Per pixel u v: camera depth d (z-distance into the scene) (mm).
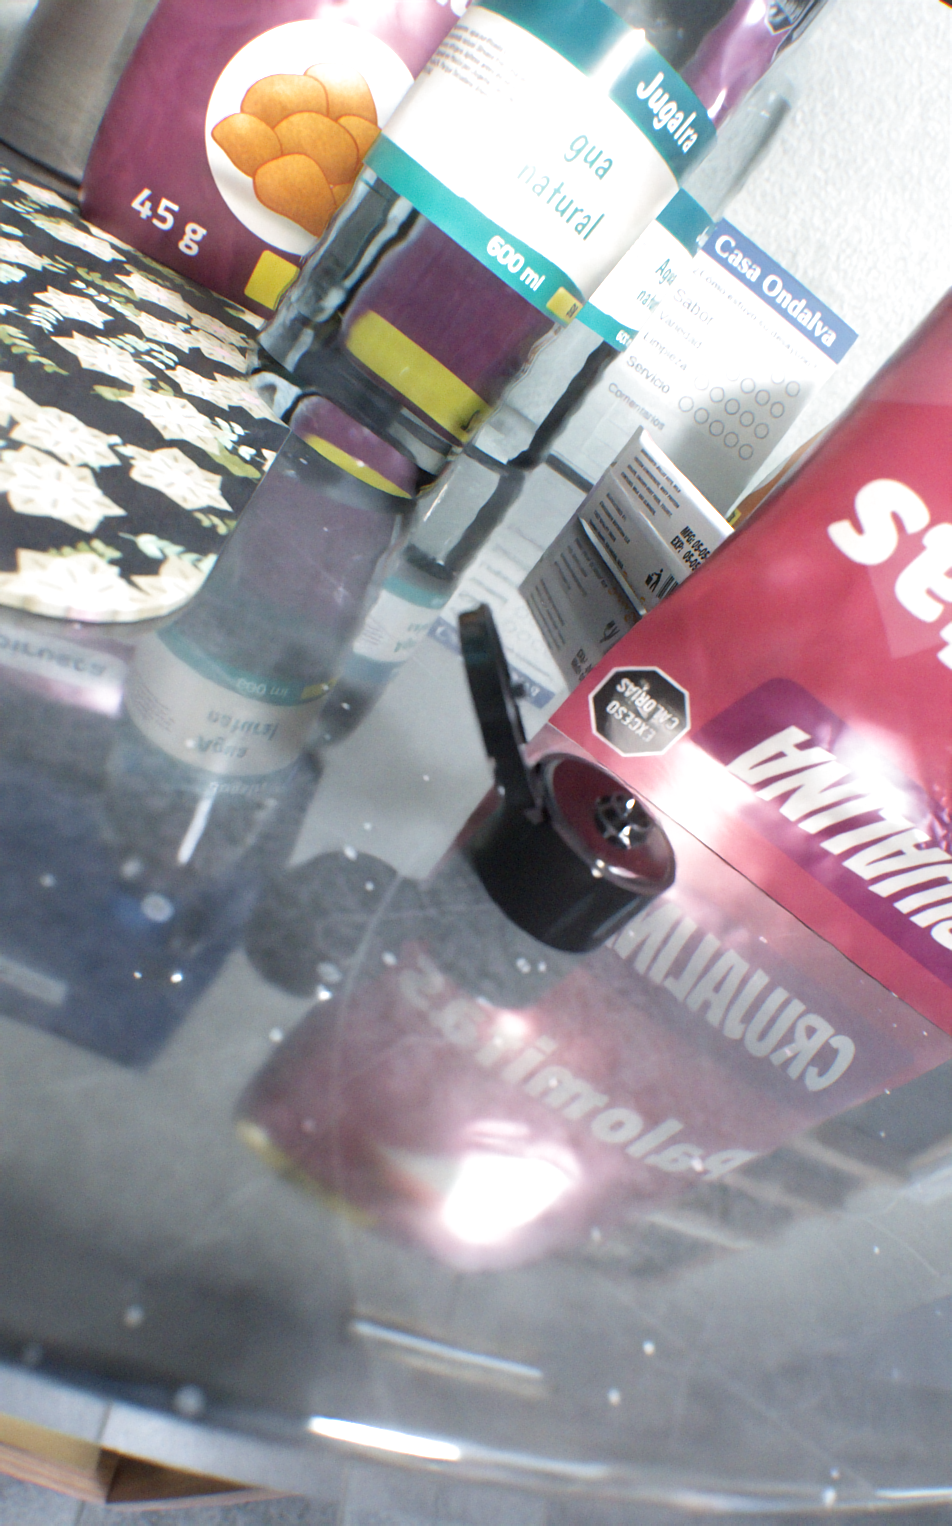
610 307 272
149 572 121
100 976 75
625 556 291
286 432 197
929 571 123
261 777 108
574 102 145
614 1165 96
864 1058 151
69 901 79
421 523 215
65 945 75
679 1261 91
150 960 80
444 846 121
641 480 293
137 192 225
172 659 115
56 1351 52
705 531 260
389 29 201
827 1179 118
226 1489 382
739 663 150
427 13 200
